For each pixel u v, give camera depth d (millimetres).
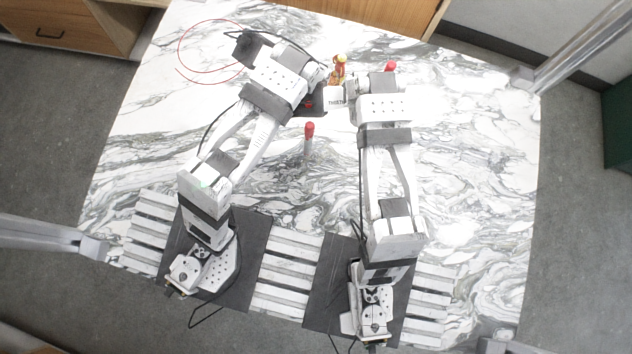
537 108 717
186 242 558
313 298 550
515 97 719
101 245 559
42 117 1368
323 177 647
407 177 361
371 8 808
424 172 662
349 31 727
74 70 1432
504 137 693
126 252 558
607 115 1521
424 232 333
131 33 1300
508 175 673
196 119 658
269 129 360
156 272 548
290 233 579
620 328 1306
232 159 361
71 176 1317
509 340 592
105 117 1388
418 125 685
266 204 628
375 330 481
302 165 650
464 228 641
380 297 499
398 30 861
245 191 631
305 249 575
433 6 748
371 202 355
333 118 676
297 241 578
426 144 676
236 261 556
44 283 1203
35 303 1179
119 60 1456
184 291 465
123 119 648
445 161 671
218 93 673
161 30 701
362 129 377
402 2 762
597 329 1300
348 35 724
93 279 1228
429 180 659
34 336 1146
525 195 666
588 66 1459
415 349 1250
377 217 354
